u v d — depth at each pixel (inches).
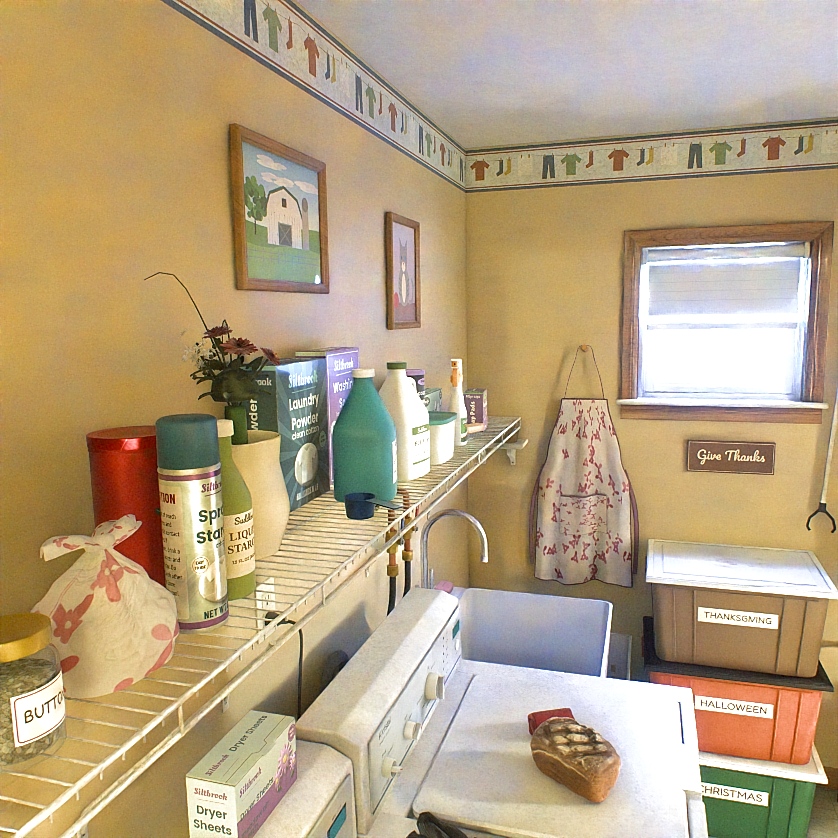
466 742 59.52
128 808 41.76
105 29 38.41
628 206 106.31
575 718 62.76
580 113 93.53
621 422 110.87
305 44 60.24
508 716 63.24
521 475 116.62
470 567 121.37
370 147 74.65
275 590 57.80
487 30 65.48
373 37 66.68
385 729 52.47
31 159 34.07
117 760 40.77
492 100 87.14
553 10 61.36
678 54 72.46
